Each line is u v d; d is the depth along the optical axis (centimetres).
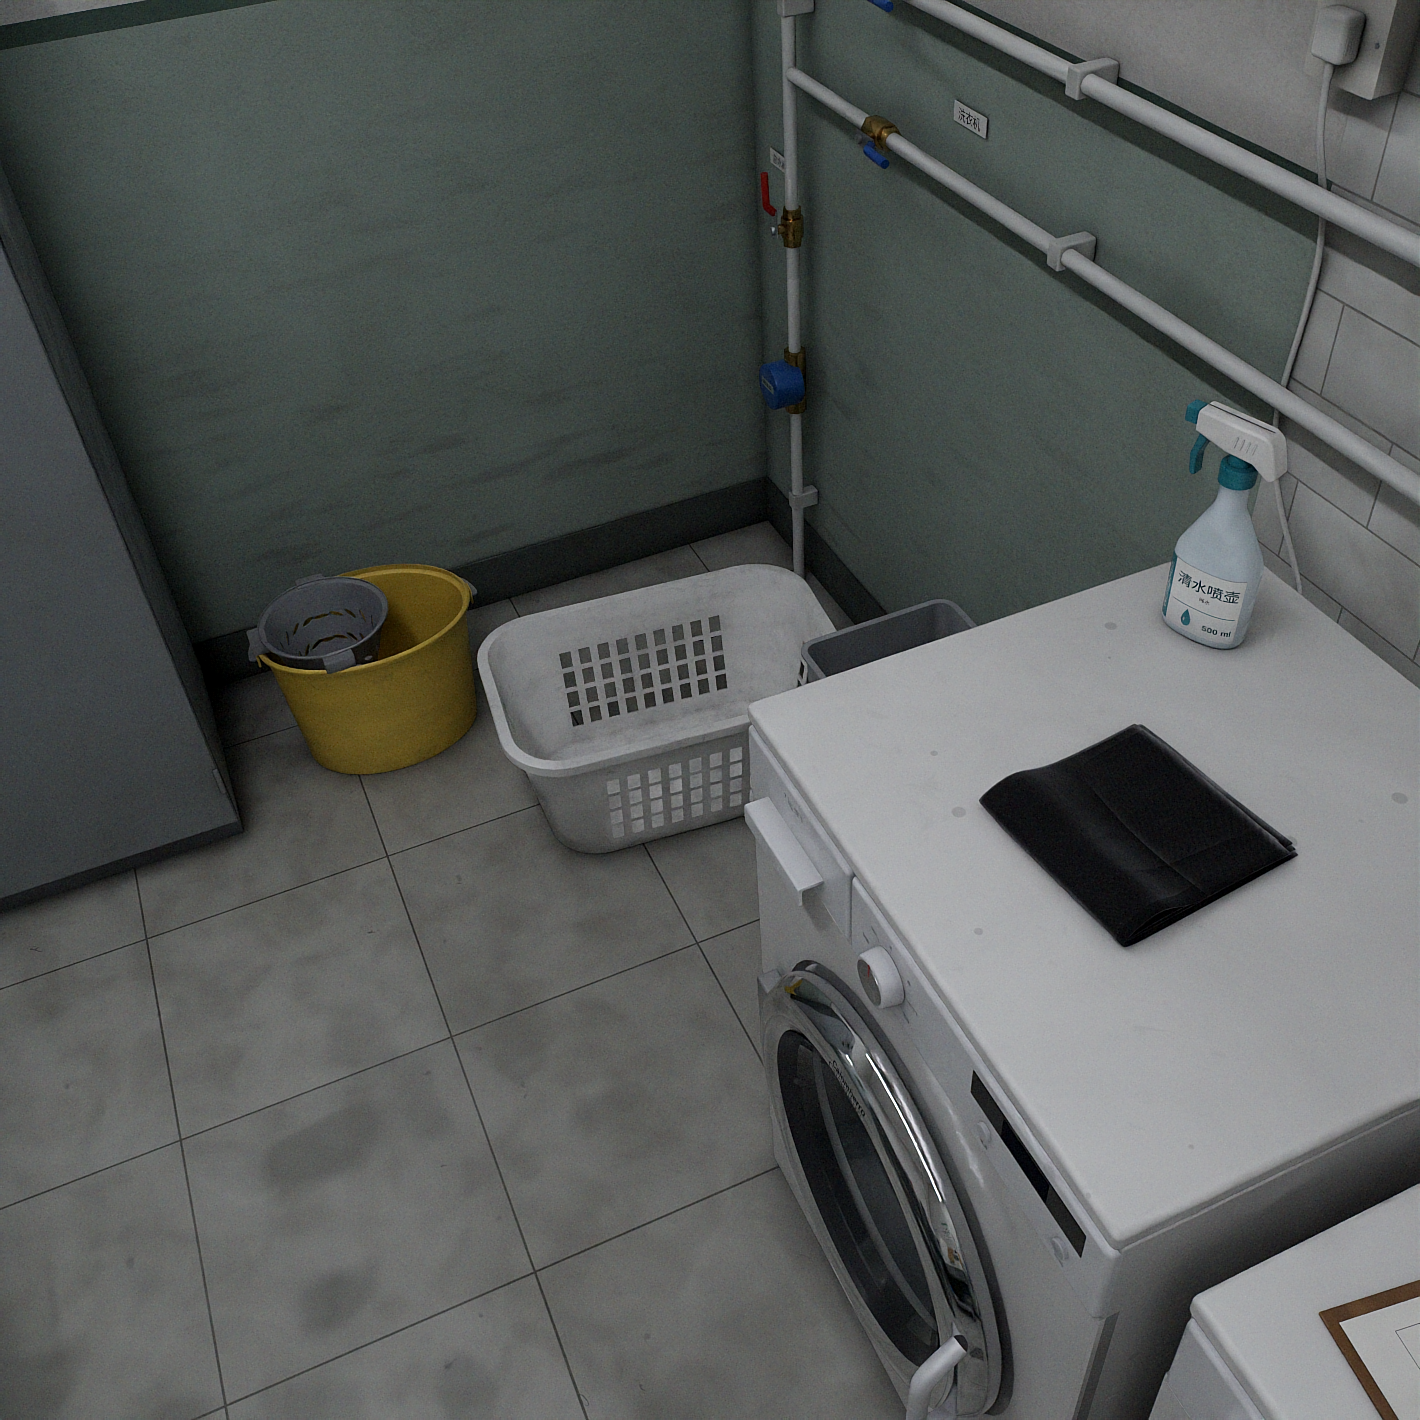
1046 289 182.0
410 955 223.4
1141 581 146.3
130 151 212.1
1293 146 136.2
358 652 238.7
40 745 214.5
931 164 189.6
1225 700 132.4
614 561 295.3
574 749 255.4
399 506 267.5
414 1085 205.7
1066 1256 102.9
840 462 260.6
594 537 289.4
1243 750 127.5
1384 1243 93.3
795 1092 155.8
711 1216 188.0
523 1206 190.7
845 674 138.3
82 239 216.9
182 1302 183.6
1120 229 164.4
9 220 188.6
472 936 225.5
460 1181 194.0
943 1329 123.7
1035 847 118.6
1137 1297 103.2
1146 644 139.0
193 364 235.4
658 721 259.3
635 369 269.9
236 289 230.8
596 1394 171.9
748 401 285.0
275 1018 216.0
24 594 198.8
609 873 233.6
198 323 231.6
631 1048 208.2
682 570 293.9
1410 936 111.4
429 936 226.0
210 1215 192.4
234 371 238.9
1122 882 113.8
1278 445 123.4
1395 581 141.0
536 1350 176.3
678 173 249.3
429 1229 189.0
